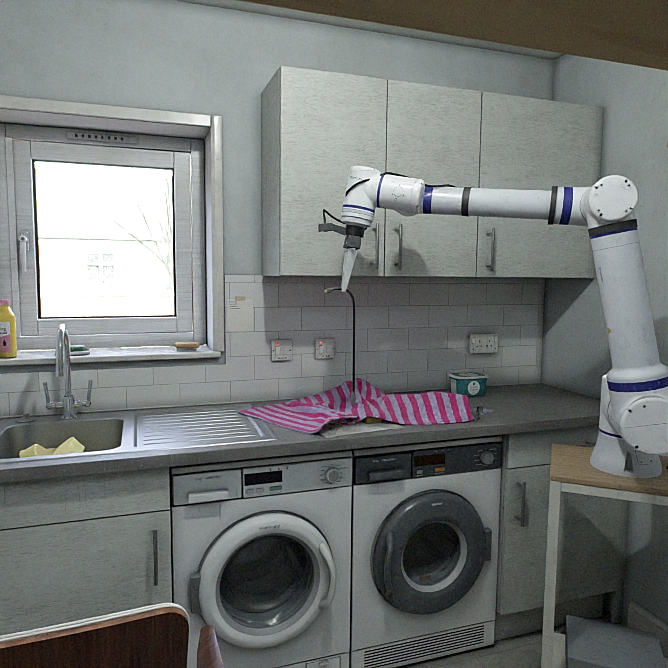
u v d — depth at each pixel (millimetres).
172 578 1789
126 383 2185
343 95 2023
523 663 2116
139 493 1681
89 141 2251
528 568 2177
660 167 2144
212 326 2280
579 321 2557
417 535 2515
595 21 127
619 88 2317
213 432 1904
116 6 2058
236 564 2248
